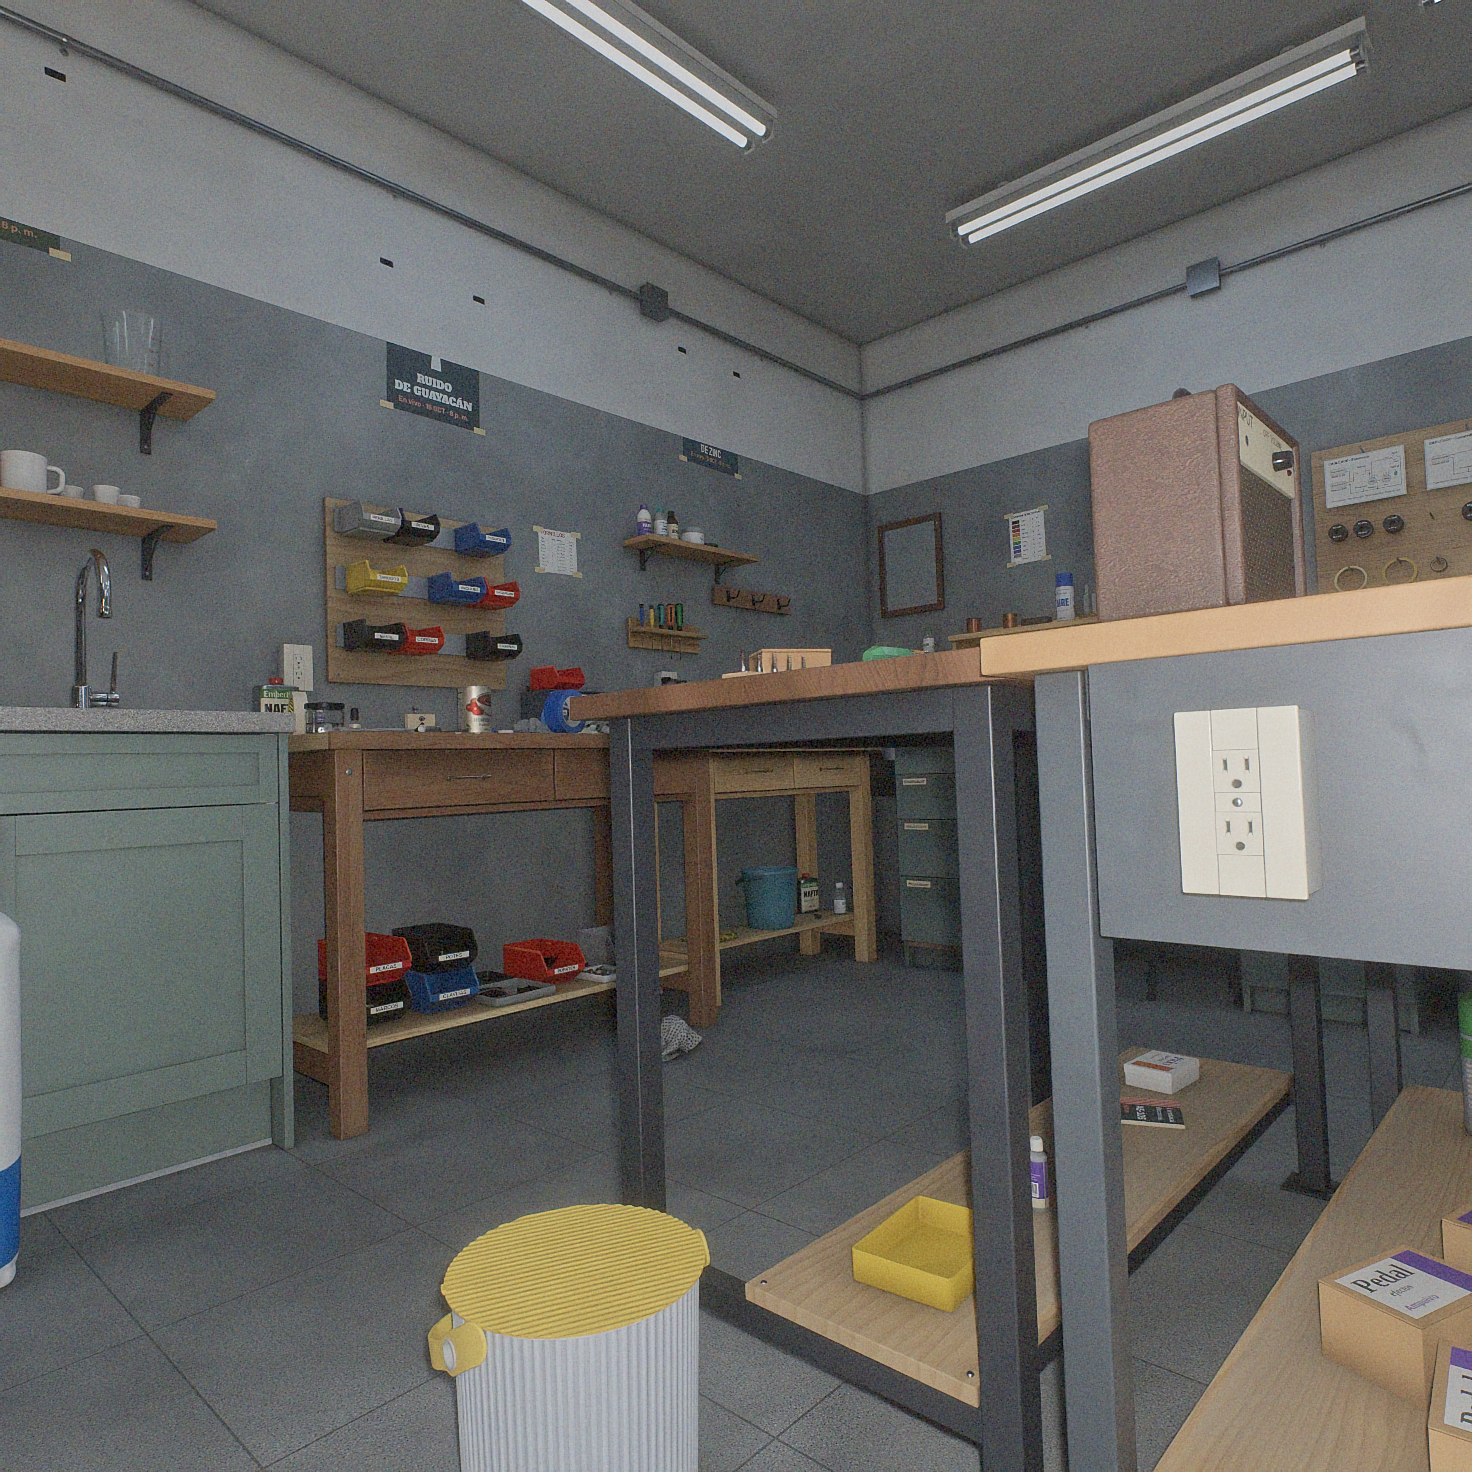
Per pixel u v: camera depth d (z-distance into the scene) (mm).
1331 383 3189
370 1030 2221
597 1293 928
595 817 3165
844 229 3503
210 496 2374
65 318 2168
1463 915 562
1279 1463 764
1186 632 667
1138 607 742
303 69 2598
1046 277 3864
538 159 3049
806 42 2595
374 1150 1968
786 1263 1098
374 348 2710
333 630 2567
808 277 3837
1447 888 567
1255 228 3346
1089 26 2571
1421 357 3023
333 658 2563
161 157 2329
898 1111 2093
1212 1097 1586
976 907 864
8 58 2113
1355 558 3123
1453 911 565
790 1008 3024
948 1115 2060
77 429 2175
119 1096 1775
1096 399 3723
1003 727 871
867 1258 1045
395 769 2157
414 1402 1166
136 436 2261
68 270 2177
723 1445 1074
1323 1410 824
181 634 2311
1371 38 2566
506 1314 897
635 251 3463
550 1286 942
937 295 4019
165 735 1860
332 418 2611
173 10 2366
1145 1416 1099
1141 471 741
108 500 2090
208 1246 1579
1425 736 575
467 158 2964
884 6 2480
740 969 3642
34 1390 1213
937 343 4202
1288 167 3218
